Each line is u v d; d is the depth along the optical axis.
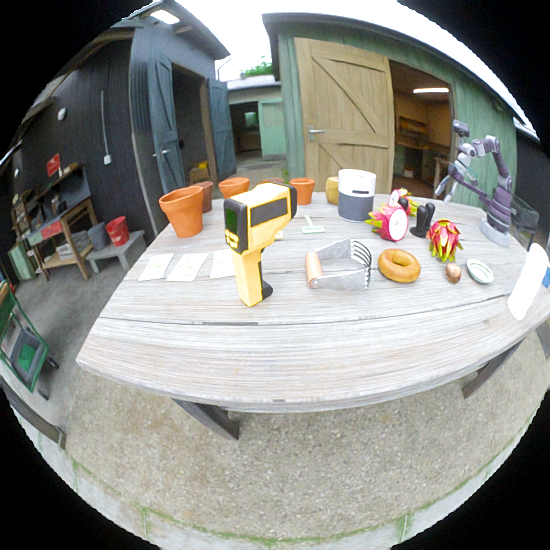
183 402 0.482
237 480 0.624
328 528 0.367
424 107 3.492
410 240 0.545
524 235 2.200
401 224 0.526
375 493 0.484
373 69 1.268
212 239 0.617
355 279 0.390
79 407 0.772
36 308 1.540
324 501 0.508
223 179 4.599
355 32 1.021
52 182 1.572
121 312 0.400
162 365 0.302
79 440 0.569
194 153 4.716
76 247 1.749
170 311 0.399
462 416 0.641
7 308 0.527
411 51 1.001
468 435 0.525
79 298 1.673
